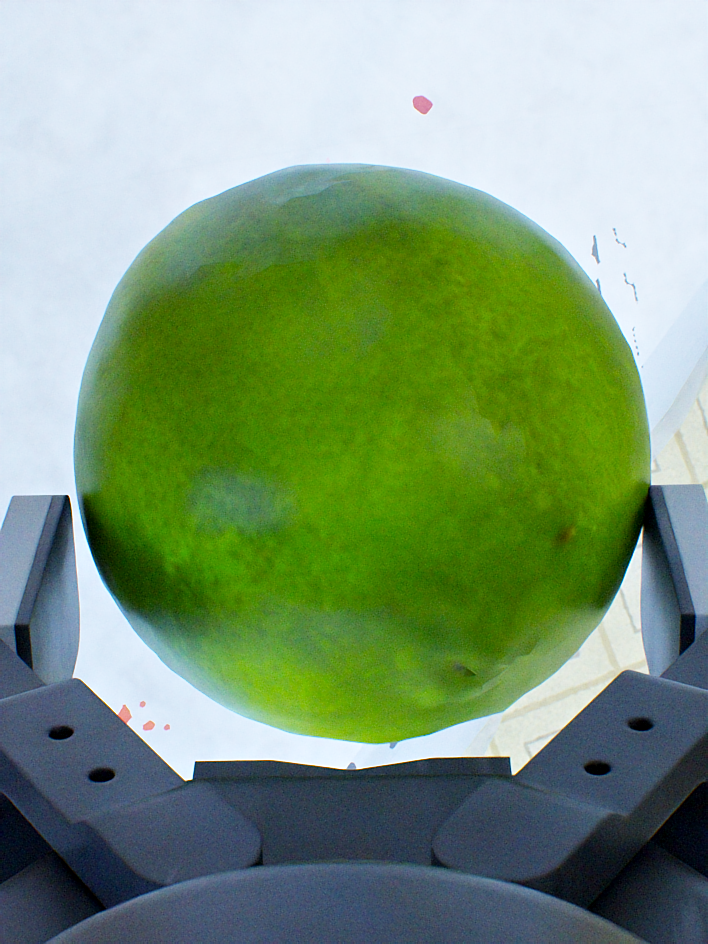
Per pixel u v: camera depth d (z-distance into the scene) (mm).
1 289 416
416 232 267
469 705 277
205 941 157
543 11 433
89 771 213
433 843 197
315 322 260
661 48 435
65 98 420
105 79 421
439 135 429
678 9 436
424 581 258
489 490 256
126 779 212
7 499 415
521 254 271
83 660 415
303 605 259
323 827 215
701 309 440
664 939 198
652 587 278
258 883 161
